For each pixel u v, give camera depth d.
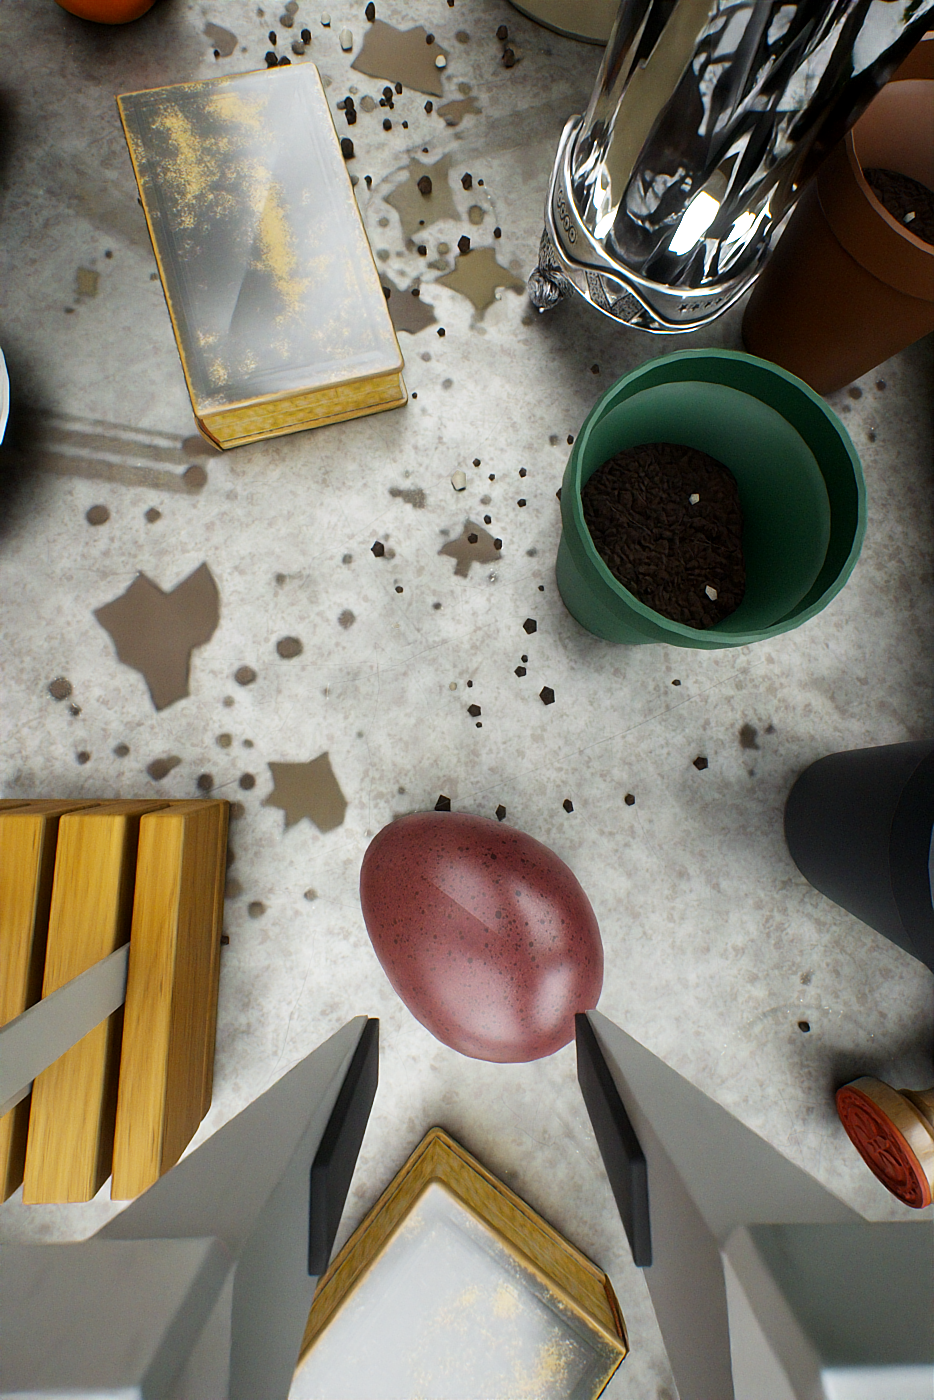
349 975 0.176
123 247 0.203
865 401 0.213
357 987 0.176
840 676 0.198
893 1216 0.177
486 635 0.193
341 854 0.181
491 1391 0.145
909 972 0.187
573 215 0.161
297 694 0.186
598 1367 0.147
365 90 0.217
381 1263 0.147
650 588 0.155
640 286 0.163
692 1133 0.054
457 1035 0.126
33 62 0.210
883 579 0.204
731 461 0.161
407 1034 0.175
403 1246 0.148
